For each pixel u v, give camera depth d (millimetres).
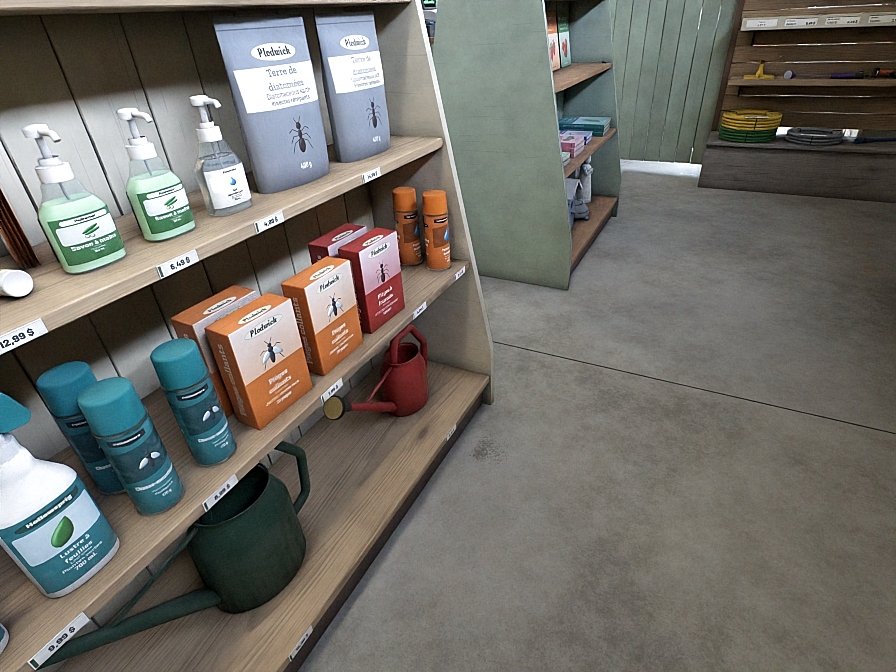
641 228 2873
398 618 1078
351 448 1345
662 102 3622
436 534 1248
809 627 1023
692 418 1550
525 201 2166
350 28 1018
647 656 992
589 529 1239
